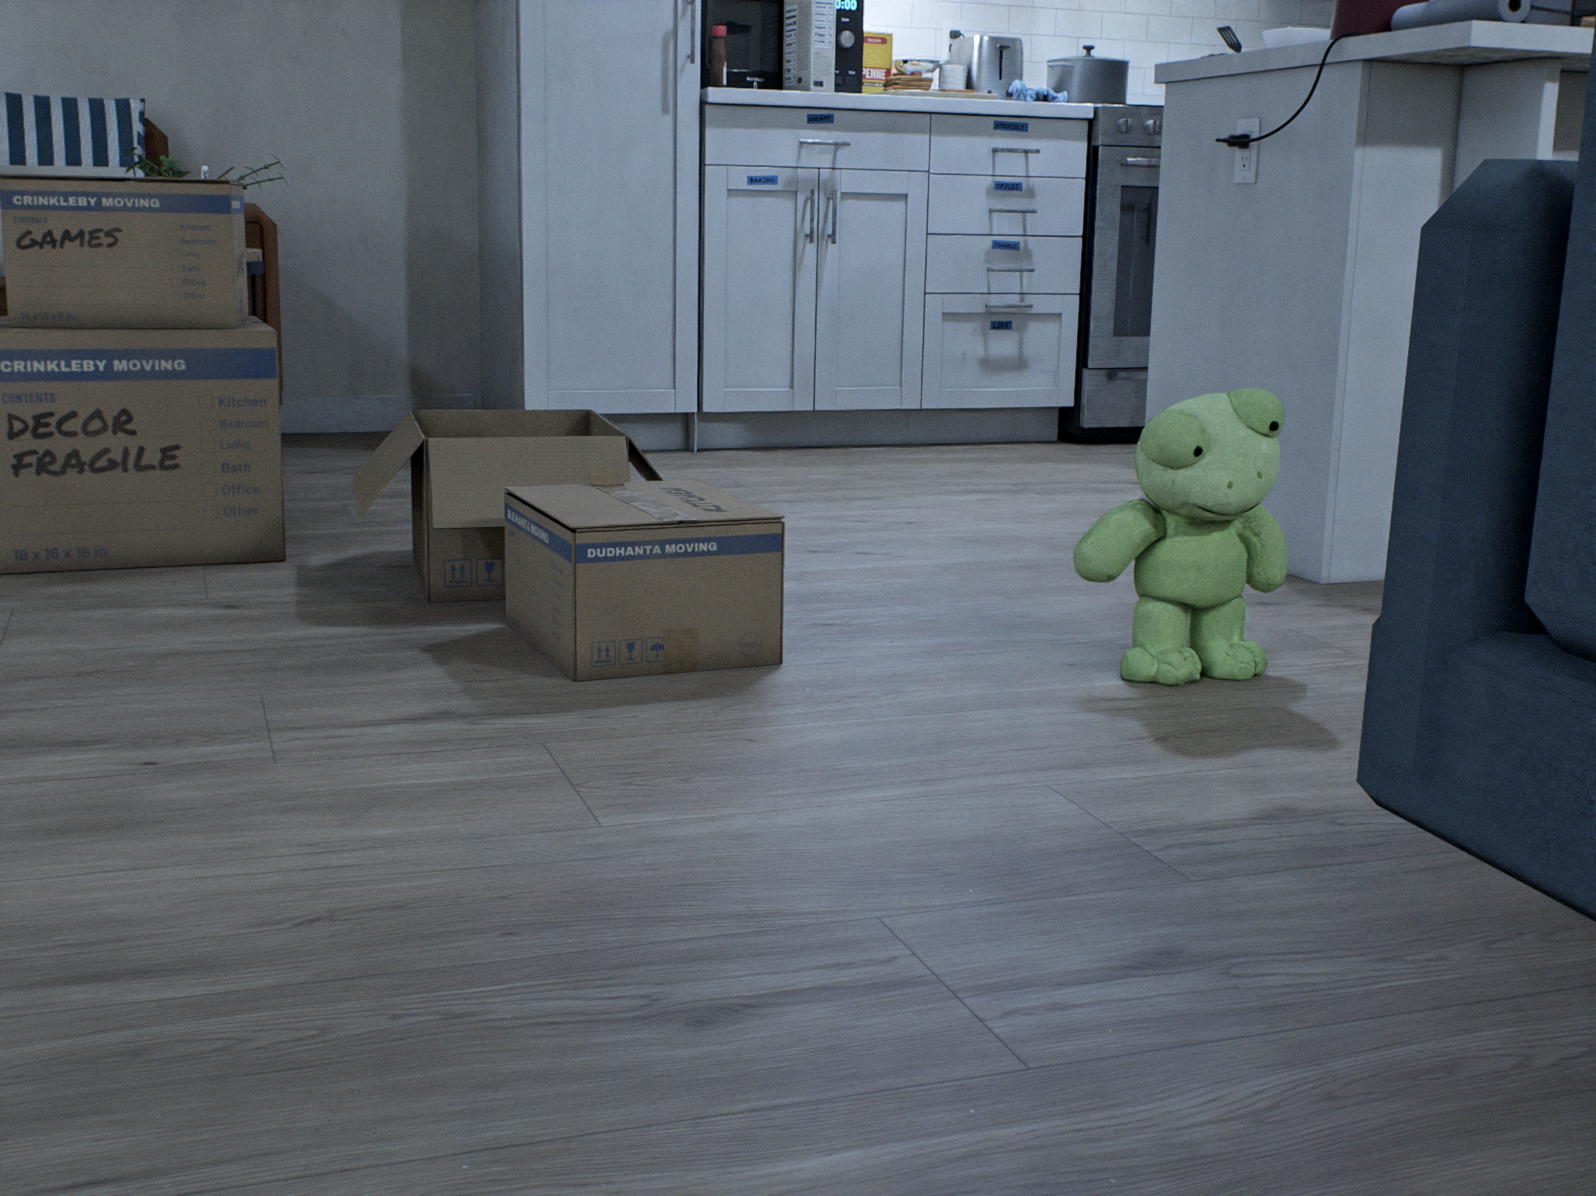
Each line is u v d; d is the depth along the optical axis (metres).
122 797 1.890
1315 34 3.431
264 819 1.832
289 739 2.107
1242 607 2.501
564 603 2.404
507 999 1.427
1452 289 1.164
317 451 4.573
